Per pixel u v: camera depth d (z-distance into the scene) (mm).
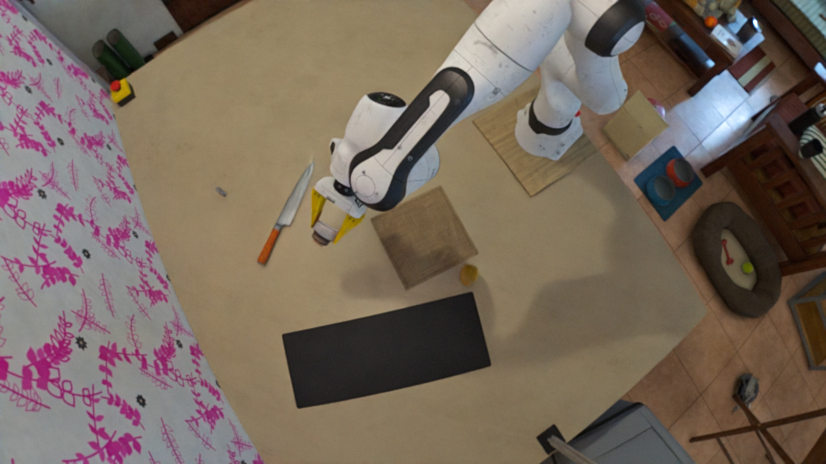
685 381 1680
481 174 1089
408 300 1000
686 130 2049
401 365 957
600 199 1074
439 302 998
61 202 662
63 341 496
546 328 982
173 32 2140
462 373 953
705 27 1752
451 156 1102
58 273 562
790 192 1551
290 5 1259
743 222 1738
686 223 1896
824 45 1866
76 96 914
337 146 726
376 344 970
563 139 1047
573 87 776
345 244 1036
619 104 745
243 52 1204
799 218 1512
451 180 1083
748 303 1625
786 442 1563
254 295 999
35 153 630
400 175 556
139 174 1089
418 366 957
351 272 1018
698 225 1793
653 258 1030
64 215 655
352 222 789
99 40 1761
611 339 973
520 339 976
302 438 907
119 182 981
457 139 1116
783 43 2319
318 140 1113
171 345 827
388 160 551
